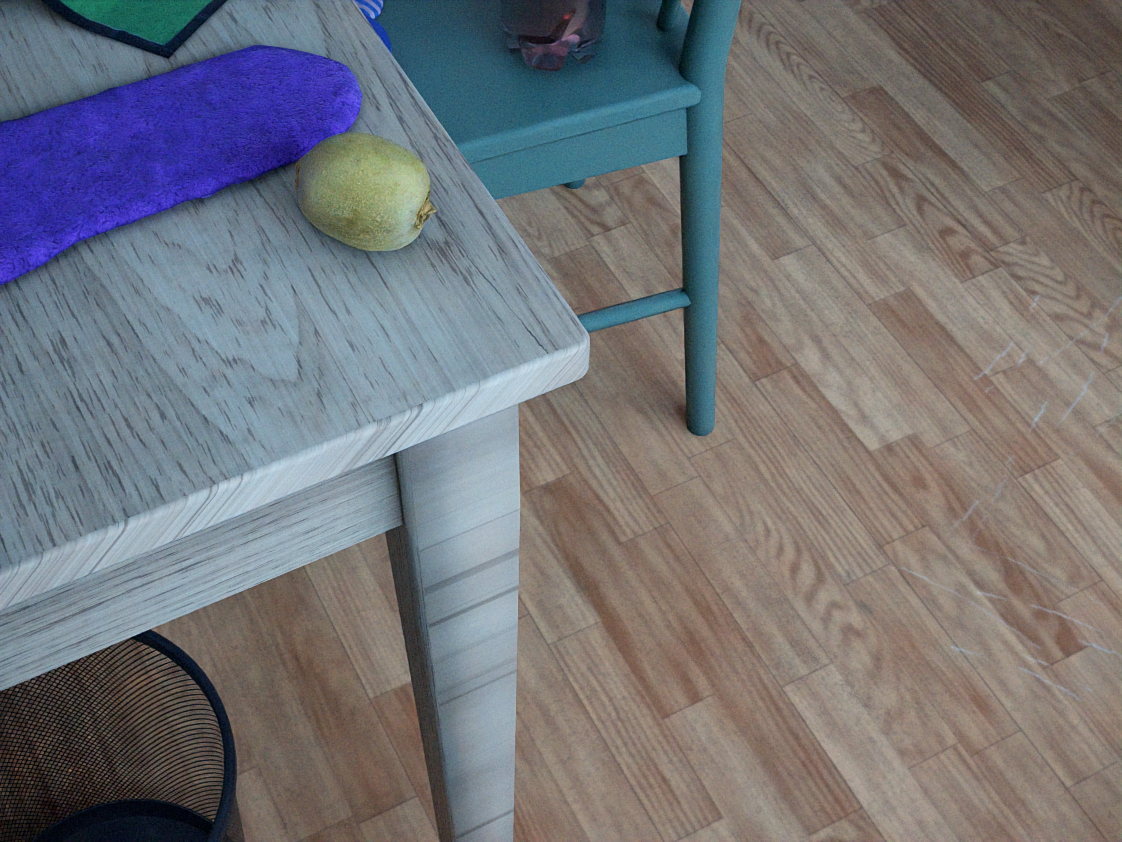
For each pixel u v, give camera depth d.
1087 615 1.420
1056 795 1.312
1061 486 1.509
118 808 1.273
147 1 0.751
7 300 0.634
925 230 1.720
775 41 1.917
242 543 0.678
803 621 1.413
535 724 1.347
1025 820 1.298
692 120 1.201
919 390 1.580
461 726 0.879
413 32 1.205
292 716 1.348
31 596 0.571
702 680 1.375
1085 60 1.902
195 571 0.676
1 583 0.557
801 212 1.735
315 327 0.627
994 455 1.531
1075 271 1.685
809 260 1.690
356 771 1.318
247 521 0.668
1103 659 1.392
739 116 1.832
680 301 1.375
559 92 1.164
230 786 0.998
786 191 1.755
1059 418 1.560
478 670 0.838
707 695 1.366
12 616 0.639
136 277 0.643
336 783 1.311
